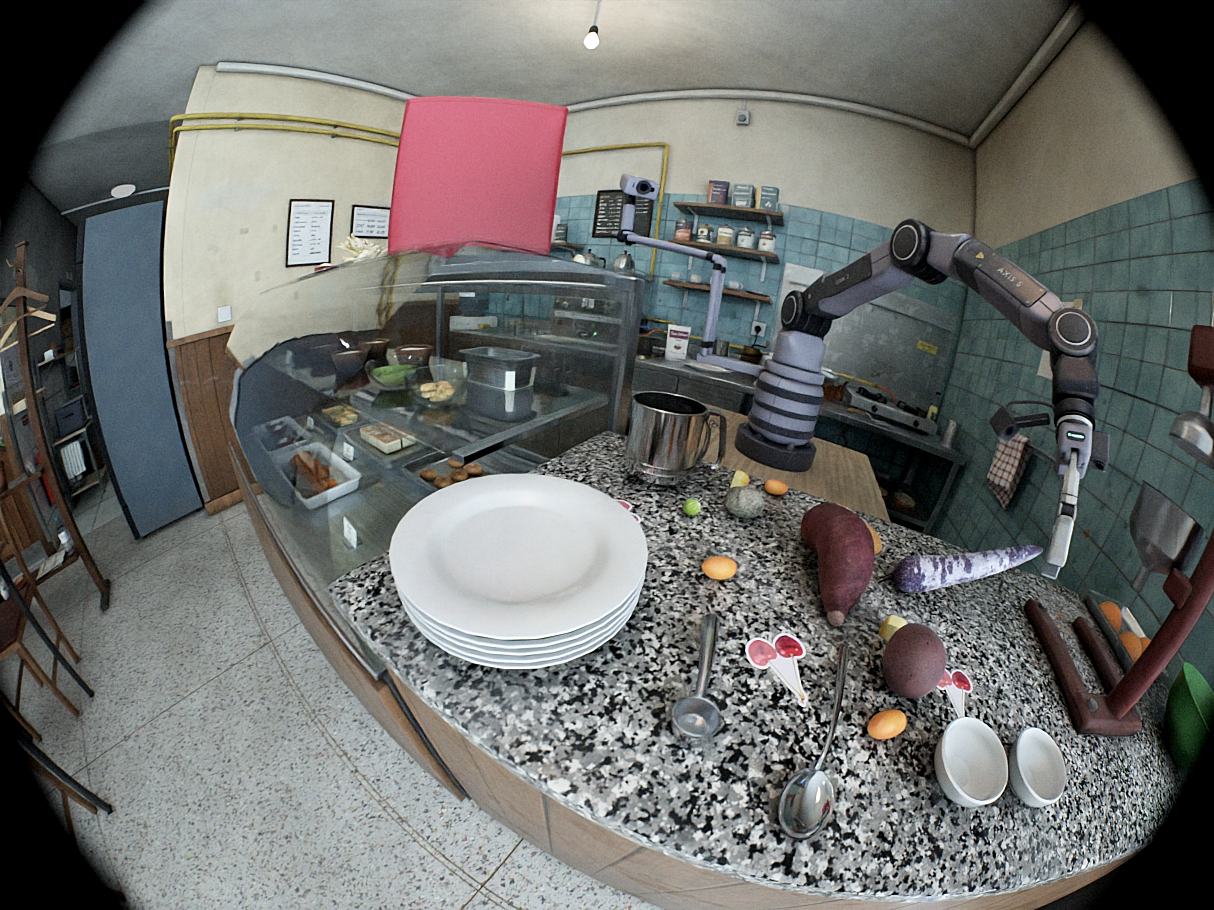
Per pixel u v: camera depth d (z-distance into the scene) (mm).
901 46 539
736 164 1728
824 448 949
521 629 206
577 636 216
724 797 156
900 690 195
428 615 201
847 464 856
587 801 153
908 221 326
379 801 612
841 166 1431
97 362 533
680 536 410
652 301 2336
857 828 120
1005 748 127
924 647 194
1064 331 138
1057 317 145
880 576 361
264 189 1103
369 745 760
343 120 1274
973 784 109
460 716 190
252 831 325
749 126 1575
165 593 824
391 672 326
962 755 136
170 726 403
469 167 429
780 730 198
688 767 176
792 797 150
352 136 1377
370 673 380
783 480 710
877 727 174
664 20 913
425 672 214
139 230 518
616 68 1420
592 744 188
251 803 399
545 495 364
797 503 514
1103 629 180
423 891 416
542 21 950
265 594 1118
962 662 228
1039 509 640
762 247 1713
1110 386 333
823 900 134
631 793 160
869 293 483
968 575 275
